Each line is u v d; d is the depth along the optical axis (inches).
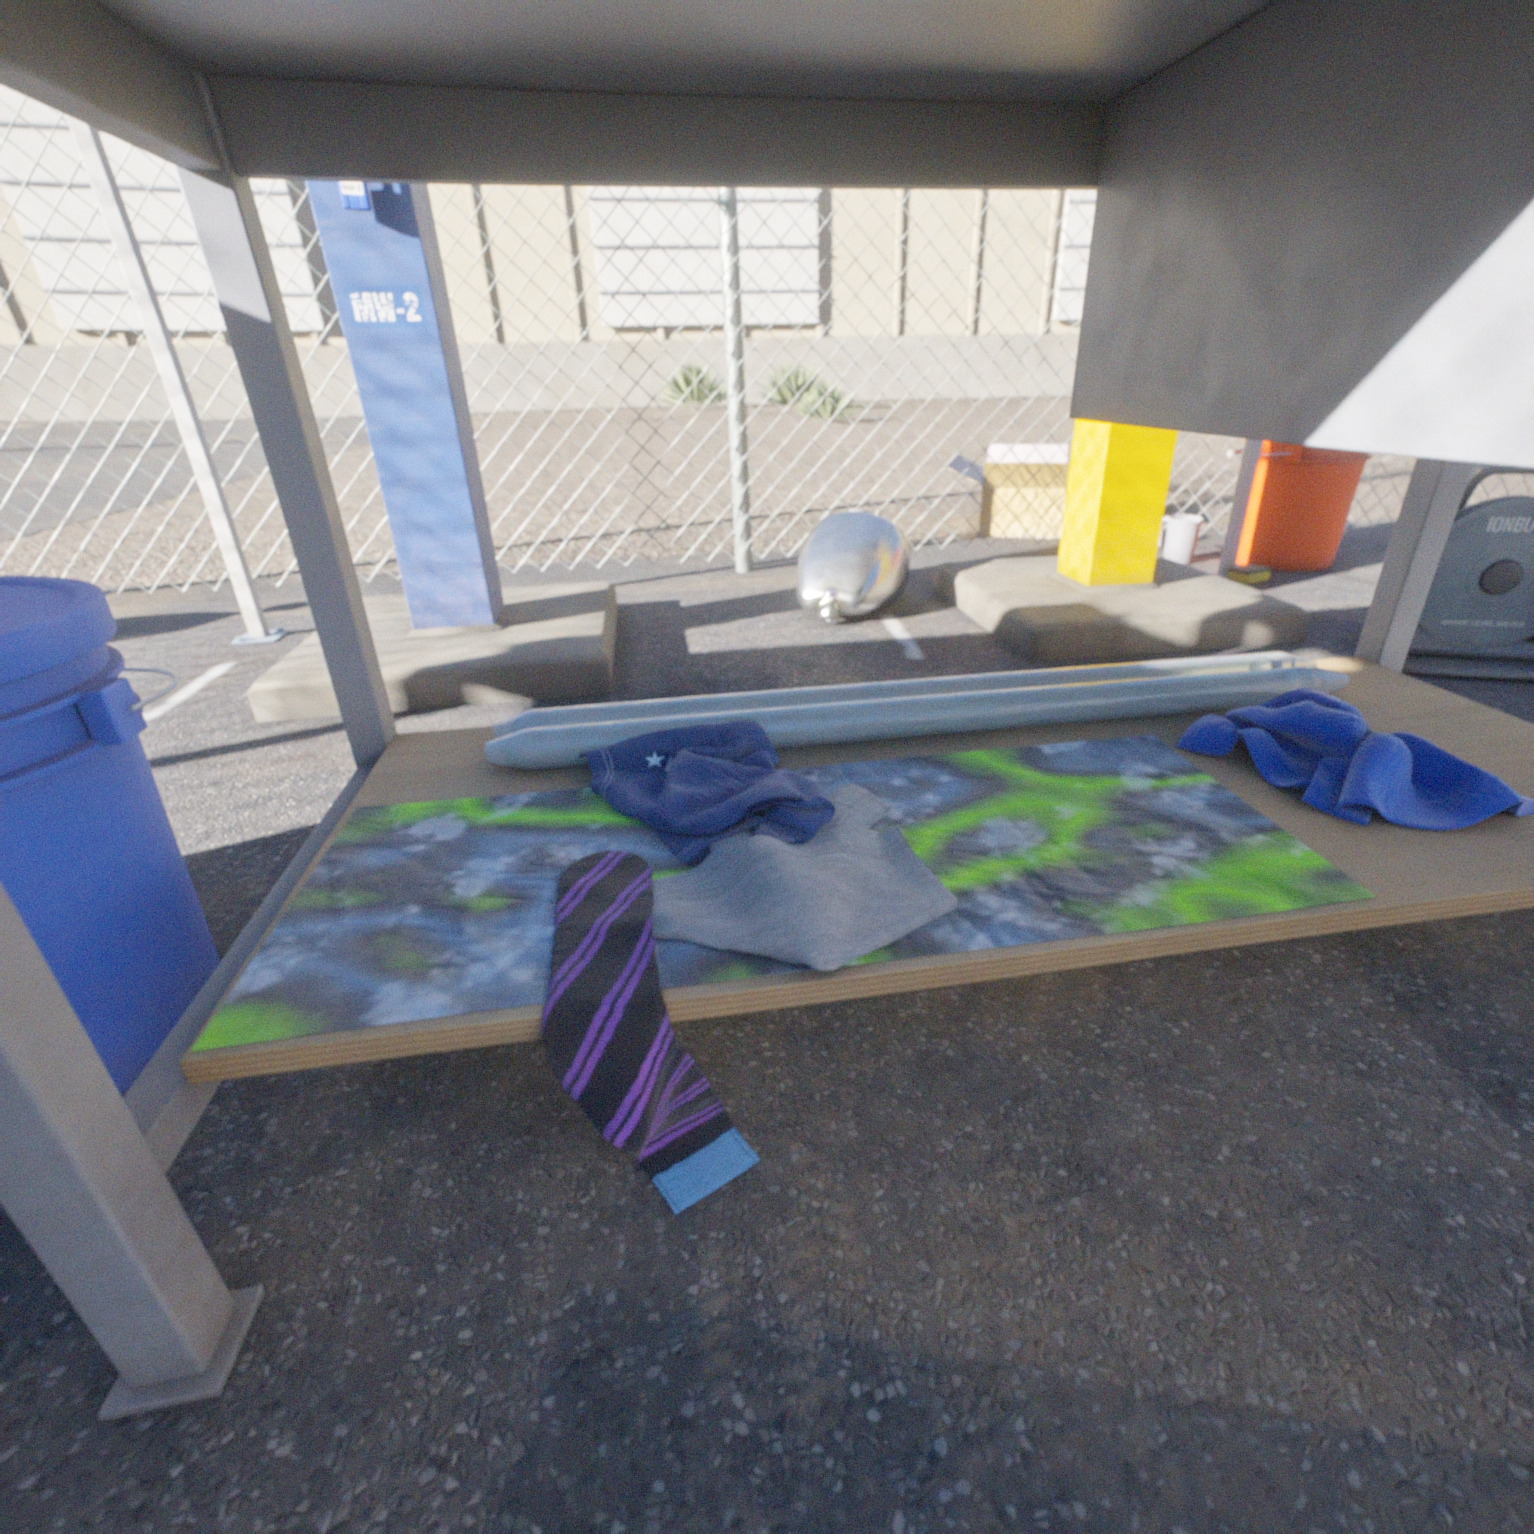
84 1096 15.92
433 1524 16.51
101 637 24.27
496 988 20.65
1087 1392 18.28
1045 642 62.18
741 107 27.25
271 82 25.21
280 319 27.99
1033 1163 23.55
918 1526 16.27
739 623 73.54
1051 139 29.09
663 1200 22.76
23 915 23.03
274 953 22.07
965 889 24.12
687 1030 28.65
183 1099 19.13
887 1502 16.61
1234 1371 18.62
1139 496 67.34
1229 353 23.94
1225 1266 20.74
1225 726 31.61
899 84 26.45
